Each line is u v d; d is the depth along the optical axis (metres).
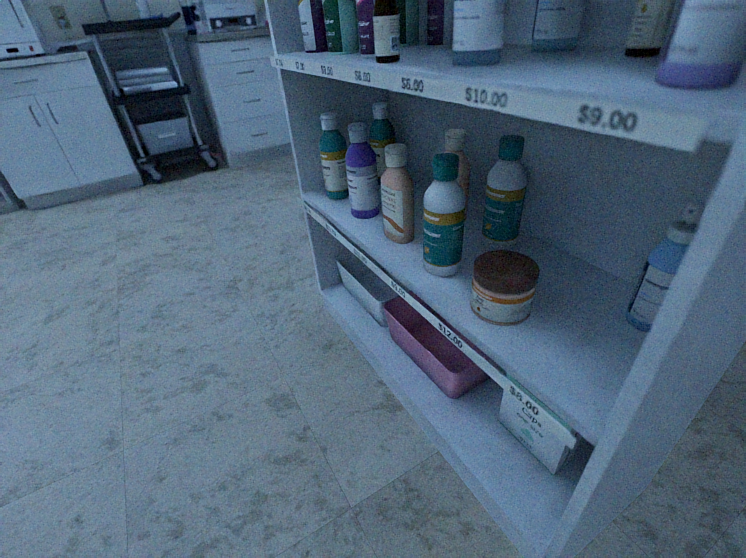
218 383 1.056
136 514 0.783
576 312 0.576
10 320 1.363
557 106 0.301
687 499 0.731
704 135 0.243
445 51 0.635
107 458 0.891
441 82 0.404
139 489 0.825
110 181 2.368
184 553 0.718
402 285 1.207
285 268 1.516
